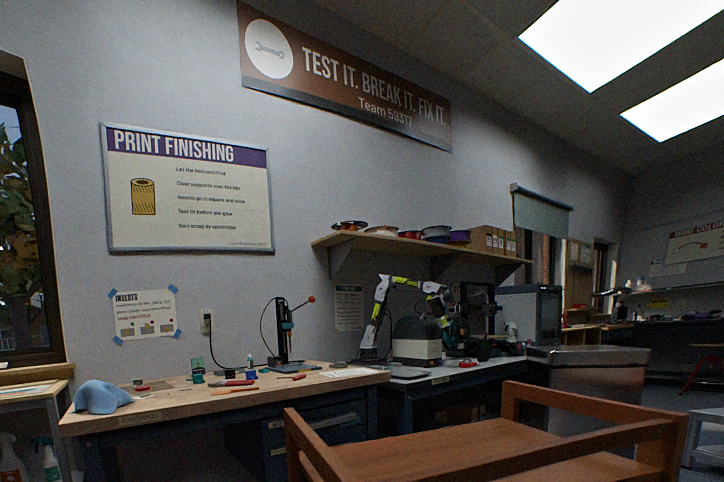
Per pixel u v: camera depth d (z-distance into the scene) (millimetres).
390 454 664
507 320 2238
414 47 1947
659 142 3305
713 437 2372
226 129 1509
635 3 1871
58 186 1217
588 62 2187
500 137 2564
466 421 2038
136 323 1445
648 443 505
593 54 2133
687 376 3841
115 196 1321
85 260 1307
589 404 592
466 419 2036
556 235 3159
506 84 2305
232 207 1577
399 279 1629
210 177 1504
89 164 1258
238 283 1651
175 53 1351
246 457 1328
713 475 1848
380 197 2008
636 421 518
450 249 1994
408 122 2036
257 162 1602
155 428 974
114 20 1236
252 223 1636
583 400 604
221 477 1730
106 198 1301
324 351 1940
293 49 1604
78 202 1261
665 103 2729
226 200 1557
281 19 1560
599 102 2599
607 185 3721
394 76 1944
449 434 745
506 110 2565
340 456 675
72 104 1202
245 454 1333
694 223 3673
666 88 2557
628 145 3302
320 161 1777
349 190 1892
